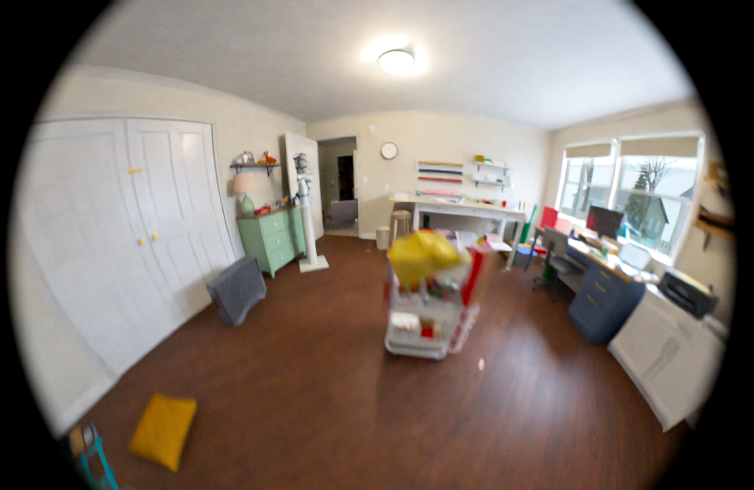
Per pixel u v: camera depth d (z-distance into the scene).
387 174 2.987
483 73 1.085
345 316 1.558
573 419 0.469
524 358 0.982
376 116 2.572
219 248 1.685
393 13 0.572
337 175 5.433
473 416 0.708
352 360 1.135
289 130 2.487
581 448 0.308
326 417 0.759
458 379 0.947
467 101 1.766
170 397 0.597
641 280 0.530
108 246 0.549
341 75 1.373
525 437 0.510
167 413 0.431
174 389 0.658
